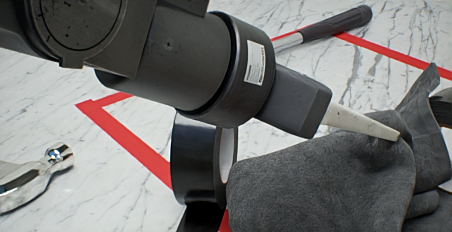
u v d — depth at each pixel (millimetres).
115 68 245
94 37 227
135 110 710
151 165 604
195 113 314
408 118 495
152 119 688
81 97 749
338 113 370
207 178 477
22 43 211
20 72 829
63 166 592
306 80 315
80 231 519
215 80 296
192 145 476
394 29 887
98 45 230
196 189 486
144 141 646
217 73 295
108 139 654
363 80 745
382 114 459
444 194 489
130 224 524
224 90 299
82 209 547
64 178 593
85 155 628
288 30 909
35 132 678
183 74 284
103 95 751
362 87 728
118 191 568
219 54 294
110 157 622
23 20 202
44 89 776
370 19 902
